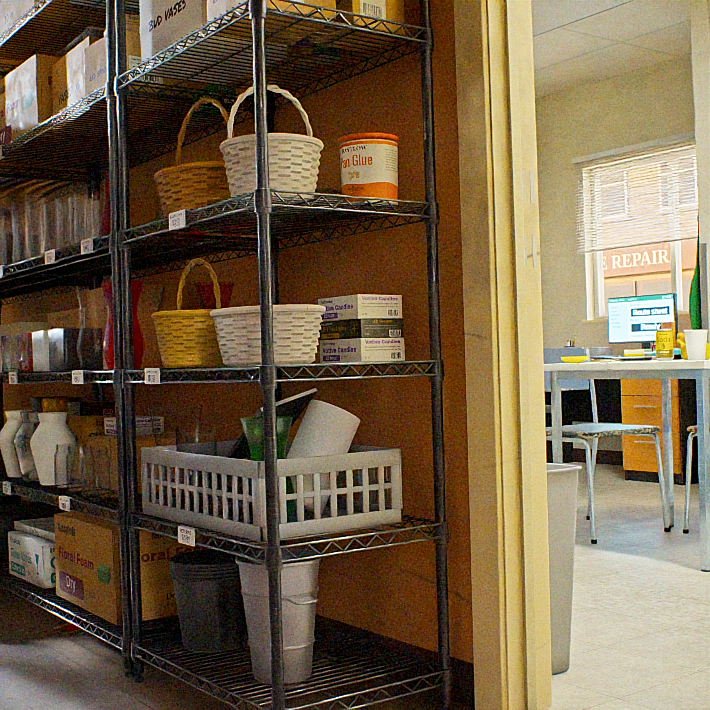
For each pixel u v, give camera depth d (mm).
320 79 2639
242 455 2452
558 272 7717
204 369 2225
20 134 3300
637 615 3081
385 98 2521
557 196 7706
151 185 3597
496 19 2235
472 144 2251
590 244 7533
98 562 2832
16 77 3319
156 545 2809
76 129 3120
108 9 2617
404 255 2476
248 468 2113
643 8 5829
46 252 2973
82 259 3204
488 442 2232
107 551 2774
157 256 3184
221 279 3205
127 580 2614
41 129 3111
